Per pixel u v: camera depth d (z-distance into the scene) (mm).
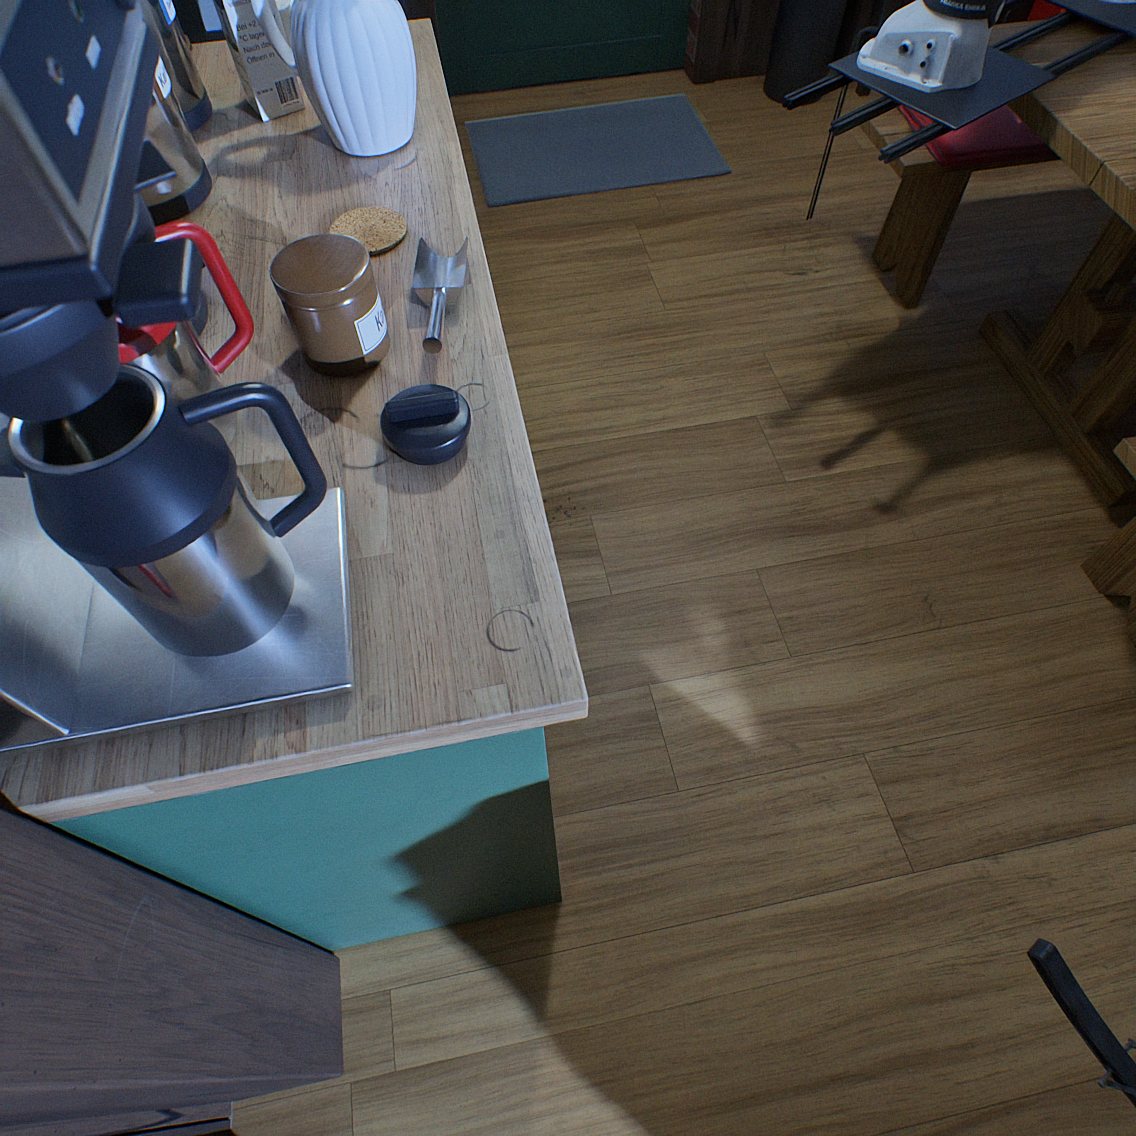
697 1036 1276
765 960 1335
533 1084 1244
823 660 1644
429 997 1313
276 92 1137
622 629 1693
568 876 1416
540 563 716
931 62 1379
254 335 896
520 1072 1253
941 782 1498
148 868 780
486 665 660
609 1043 1273
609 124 2830
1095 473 1863
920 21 1356
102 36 343
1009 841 1436
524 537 733
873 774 1509
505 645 671
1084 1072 1240
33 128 266
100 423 553
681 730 1565
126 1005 671
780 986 1313
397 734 628
